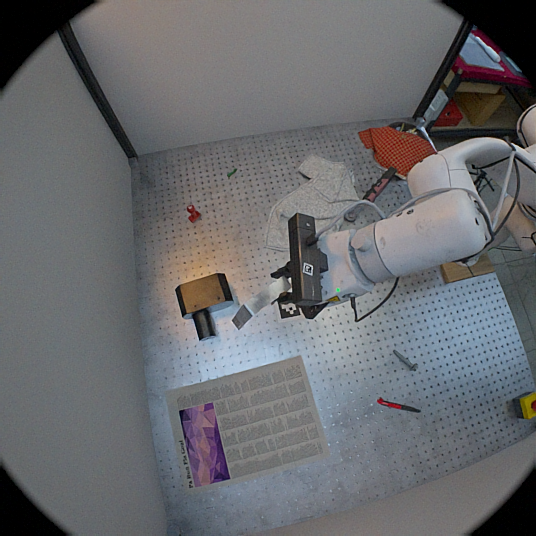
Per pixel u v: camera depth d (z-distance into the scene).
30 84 0.459
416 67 0.918
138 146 1.026
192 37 0.703
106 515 0.456
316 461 0.758
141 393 0.767
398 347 0.860
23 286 0.408
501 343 0.866
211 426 0.782
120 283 0.785
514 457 0.679
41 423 0.378
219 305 0.830
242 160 1.066
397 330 0.877
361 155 1.086
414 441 0.775
